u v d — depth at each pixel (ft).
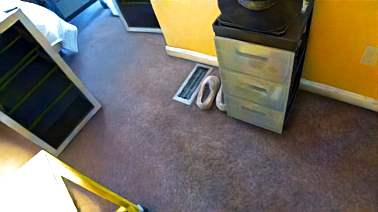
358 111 3.976
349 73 3.671
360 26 2.963
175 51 5.761
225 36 2.865
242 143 4.186
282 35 2.502
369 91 3.708
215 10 4.170
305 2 2.762
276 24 2.462
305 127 4.067
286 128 4.148
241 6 2.569
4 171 5.062
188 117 4.778
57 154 4.876
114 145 4.786
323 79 4.097
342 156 3.604
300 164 3.716
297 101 4.411
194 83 5.314
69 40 6.738
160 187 4.048
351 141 3.704
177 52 5.752
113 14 8.017
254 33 2.575
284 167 3.755
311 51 3.772
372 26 2.868
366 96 3.825
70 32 6.722
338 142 3.755
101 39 7.301
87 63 6.713
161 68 5.805
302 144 3.903
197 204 3.737
